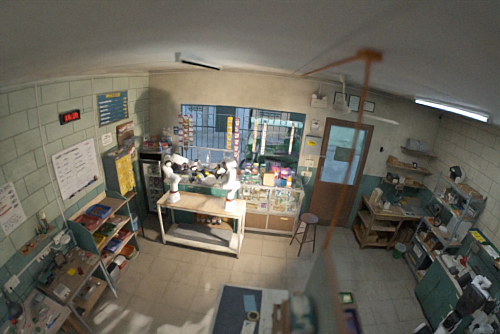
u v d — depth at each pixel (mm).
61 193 1859
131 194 3034
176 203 3080
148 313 2228
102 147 2524
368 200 3657
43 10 240
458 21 217
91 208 2358
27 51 478
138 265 2902
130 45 901
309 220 3277
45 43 477
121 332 1903
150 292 2519
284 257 3402
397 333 2059
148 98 3478
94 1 298
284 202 3937
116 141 2819
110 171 2603
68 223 1986
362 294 2715
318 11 424
